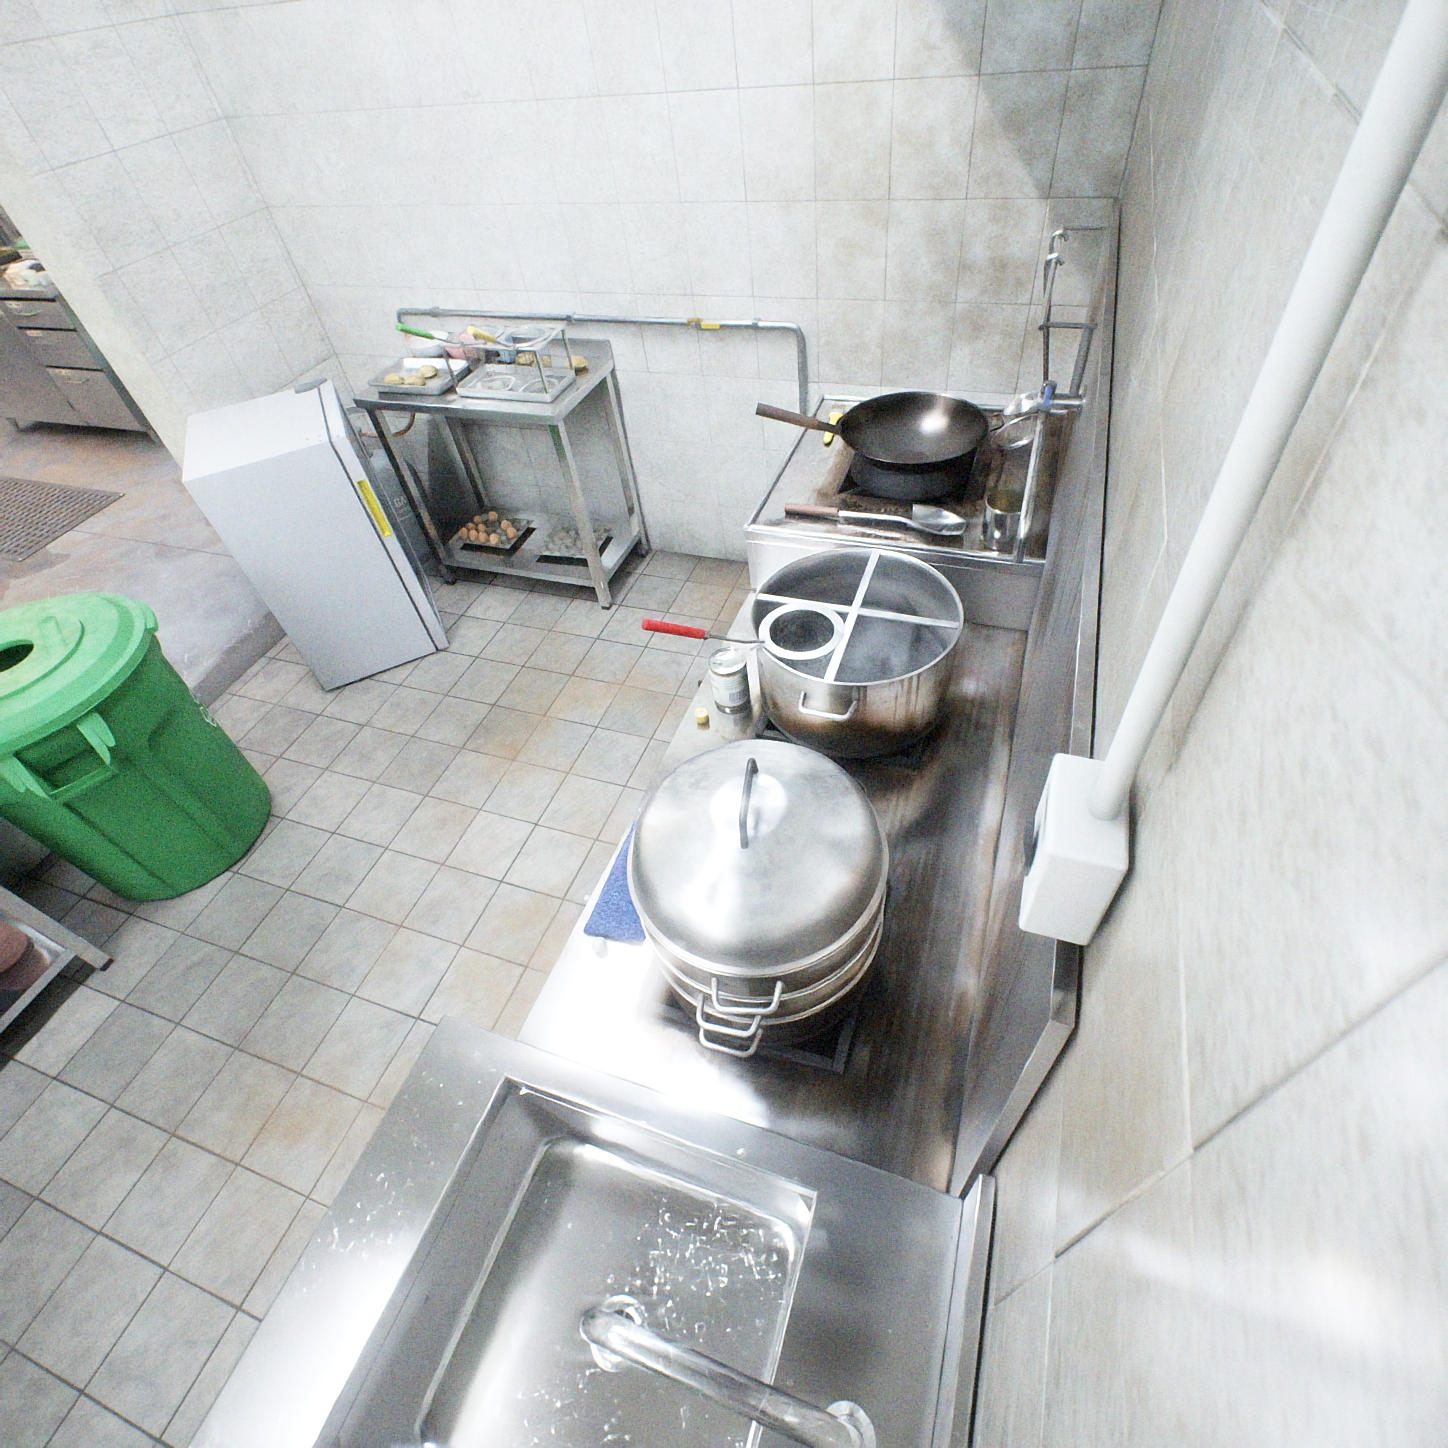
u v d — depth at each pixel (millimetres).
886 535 1759
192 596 3274
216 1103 1805
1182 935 340
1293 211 381
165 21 2265
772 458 2698
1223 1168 253
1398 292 248
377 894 2162
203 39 2317
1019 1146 666
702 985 1030
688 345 2502
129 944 2124
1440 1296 148
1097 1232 383
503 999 1916
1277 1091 227
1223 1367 228
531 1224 1011
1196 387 532
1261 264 423
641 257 2349
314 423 2334
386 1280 825
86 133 2134
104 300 2256
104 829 1959
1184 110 893
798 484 1944
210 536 3605
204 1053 1891
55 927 1932
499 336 2389
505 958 1993
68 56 2067
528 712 2608
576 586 3072
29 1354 1506
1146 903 408
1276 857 258
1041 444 1357
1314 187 355
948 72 1802
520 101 2151
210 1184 1687
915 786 1488
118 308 2284
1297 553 291
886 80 1852
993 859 1363
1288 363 266
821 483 1937
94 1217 1663
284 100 2368
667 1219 1001
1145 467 684
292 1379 775
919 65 1811
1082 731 681
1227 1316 231
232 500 2231
